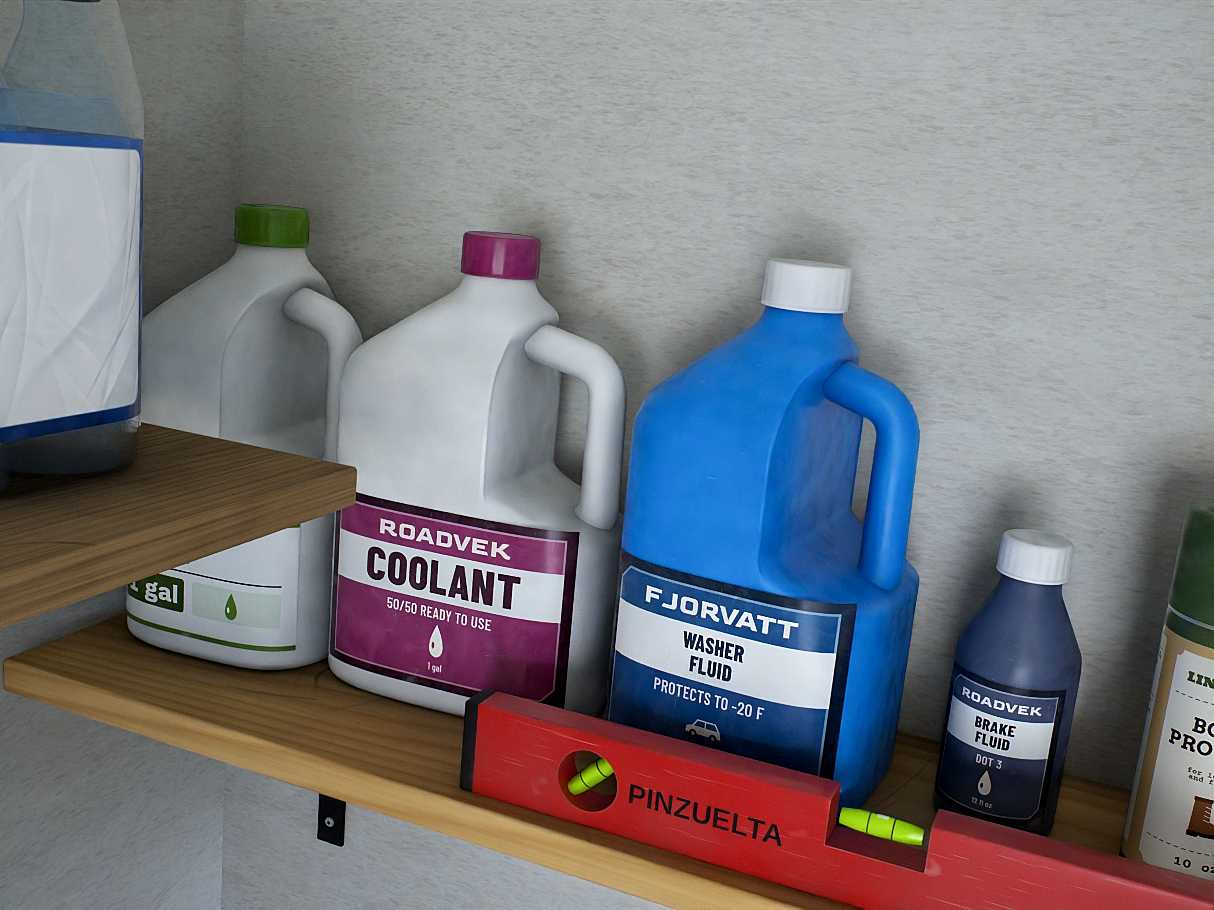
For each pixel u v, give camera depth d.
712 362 0.705
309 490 0.584
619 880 0.667
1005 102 0.755
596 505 0.785
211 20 0.928
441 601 0.788
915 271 0.792
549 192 0.882
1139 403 0.753
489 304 0.769
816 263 0.724
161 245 0.921
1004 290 0.773
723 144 0.827
